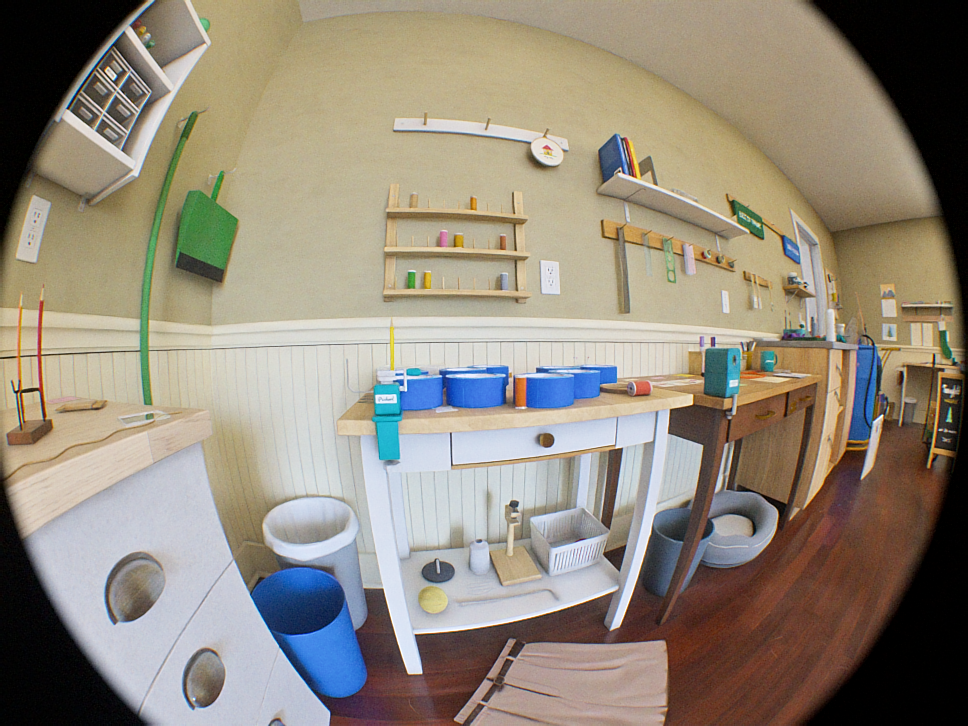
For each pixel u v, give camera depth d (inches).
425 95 33.41
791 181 59.44
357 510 34.37
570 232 38.51
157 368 19.02
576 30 35.38
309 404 32.80
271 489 31.86
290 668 10.17
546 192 37.61
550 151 35.69
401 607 19.37
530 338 37.48
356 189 32.64
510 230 36.81
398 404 16.86
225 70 16.27
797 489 31.27
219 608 7.22
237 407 30.68
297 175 30.77
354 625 25.07
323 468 33.35
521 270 36.65
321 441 33.23
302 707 8.35
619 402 20.50
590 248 39.21
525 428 20.98
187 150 17.21
